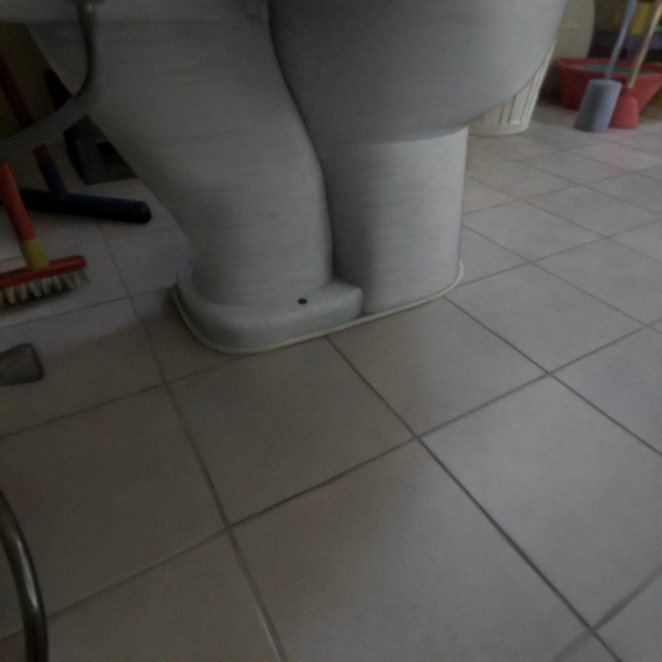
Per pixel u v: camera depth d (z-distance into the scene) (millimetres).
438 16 423
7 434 483
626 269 792
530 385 560
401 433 495
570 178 1152
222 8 434
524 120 1462
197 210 525
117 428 492
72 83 431
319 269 646
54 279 669
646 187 1114
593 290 736
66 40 405
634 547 402
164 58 434
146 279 730
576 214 974
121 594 361
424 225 641
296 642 338
